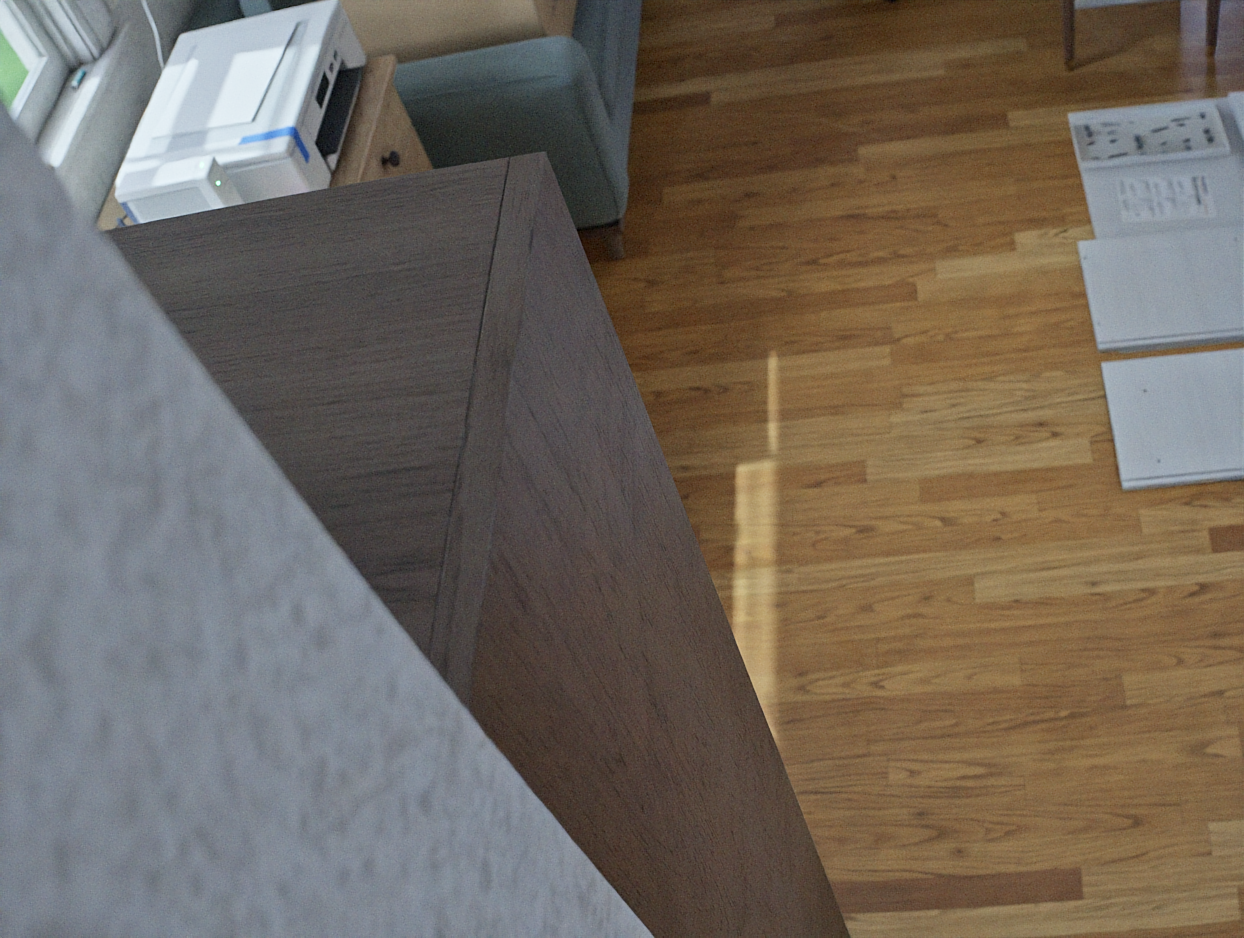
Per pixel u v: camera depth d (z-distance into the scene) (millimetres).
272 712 279
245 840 261
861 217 3085
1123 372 2648
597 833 611
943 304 2881
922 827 2239
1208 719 2214
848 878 2220
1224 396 2556
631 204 3293
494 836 399
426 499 530
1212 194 2873
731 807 940
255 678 273
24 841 196
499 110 2765
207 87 2403
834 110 3319
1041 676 2342
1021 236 2938
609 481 694
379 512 532
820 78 3402
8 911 189
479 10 2777
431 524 522
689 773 815
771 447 2774
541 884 436
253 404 585
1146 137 3016
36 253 214
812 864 1349
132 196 2211
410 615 500
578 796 588
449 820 367
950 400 2733
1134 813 2156
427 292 598
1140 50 3196
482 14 2785
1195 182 2904
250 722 269
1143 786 2178
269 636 281
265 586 282
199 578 257
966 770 2278
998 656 2386
